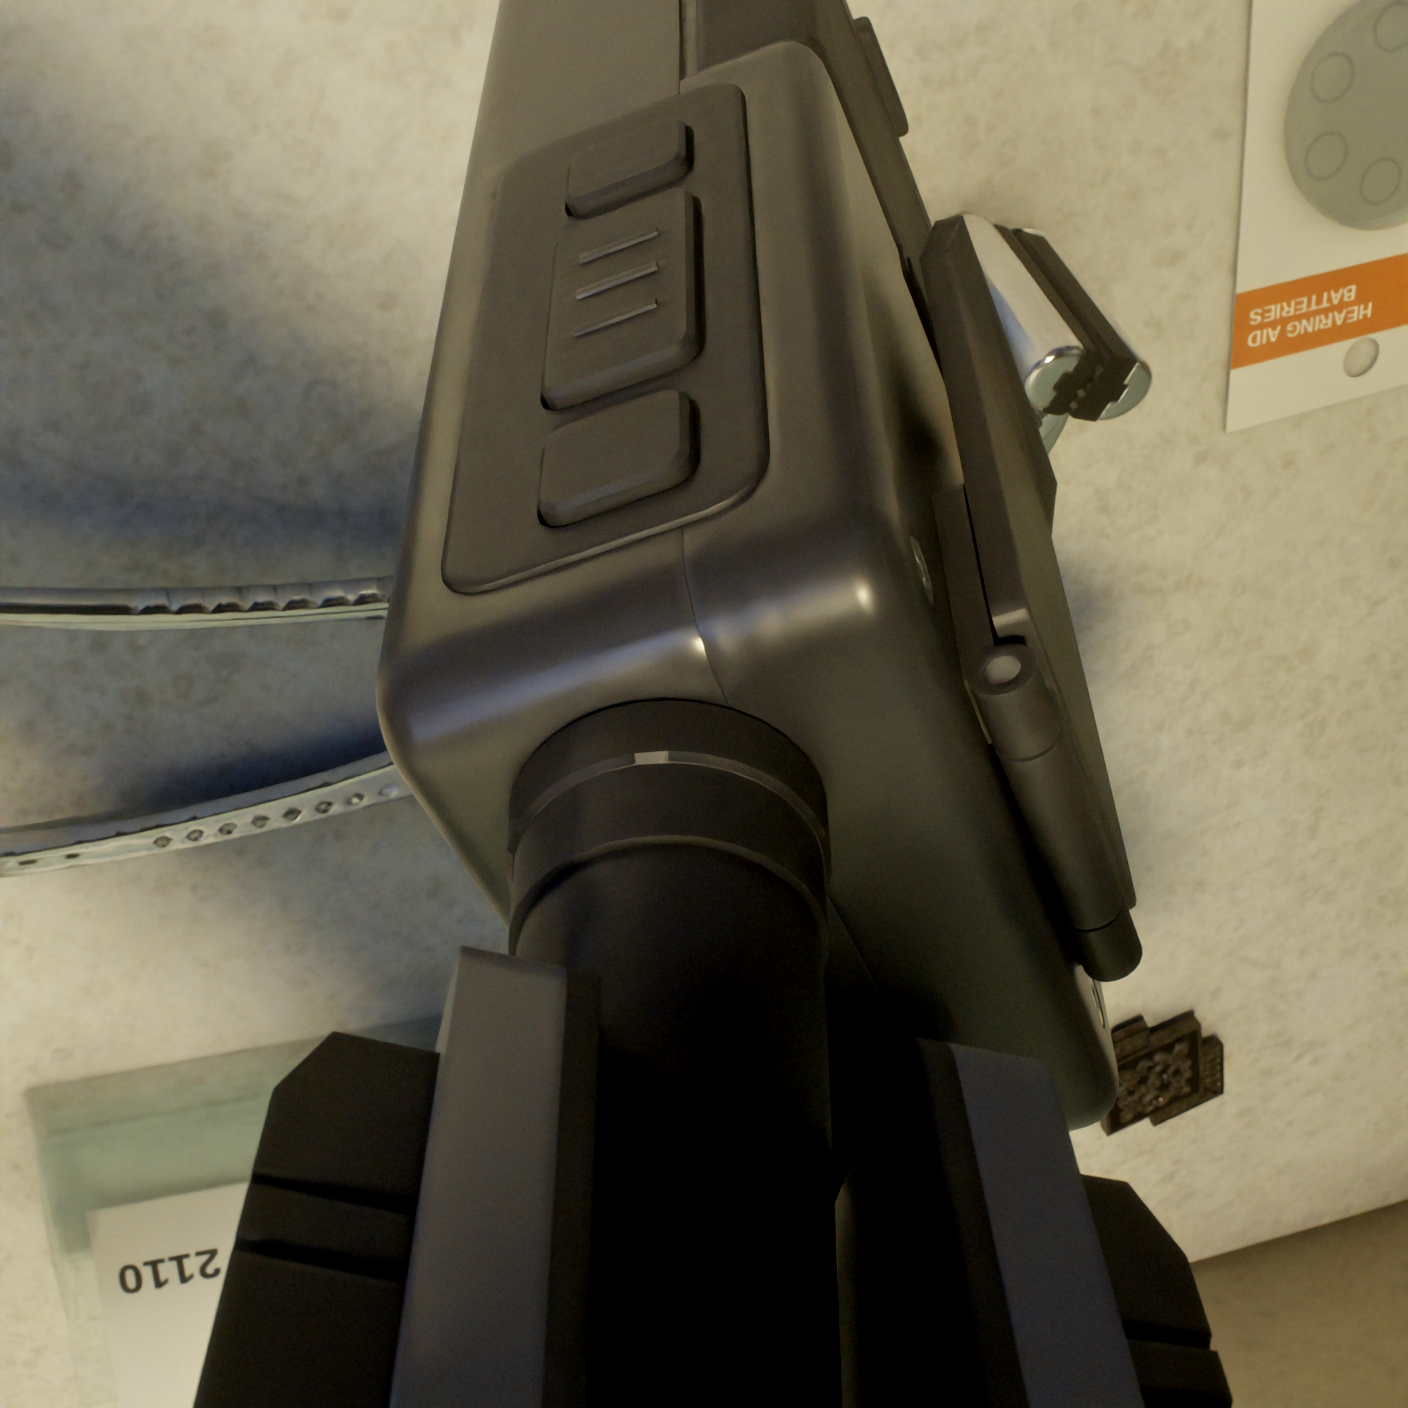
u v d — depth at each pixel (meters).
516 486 0.124
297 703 0.318
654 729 0.110
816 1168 0.095
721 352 0.126
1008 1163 0.086
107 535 0.288
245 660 0.310
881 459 0.115
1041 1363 0.075
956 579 0.126
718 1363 0.083
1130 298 0.329
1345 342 0.350
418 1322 0.069
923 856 0.121
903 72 0.290
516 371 0.135
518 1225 0.075
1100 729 0.387
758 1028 0.097
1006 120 0.300
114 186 0.258
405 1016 0.367
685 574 0.112
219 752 0.318
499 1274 0.072
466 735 0.115
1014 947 0.127
